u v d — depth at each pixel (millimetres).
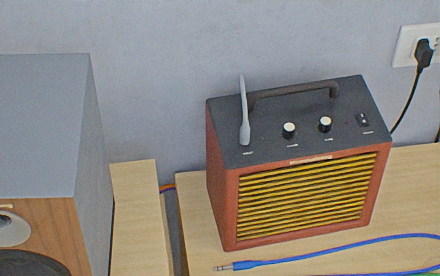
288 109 1054
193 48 1073
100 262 926
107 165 1012
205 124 1203
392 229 1186
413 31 1100
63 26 1008
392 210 1209
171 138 1217
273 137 1022
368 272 1138
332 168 1042
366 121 1036
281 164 1005
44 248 814
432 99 1240
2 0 961
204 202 1217
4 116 808
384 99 1221
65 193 746
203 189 1233
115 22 1016
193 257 1153
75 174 761
